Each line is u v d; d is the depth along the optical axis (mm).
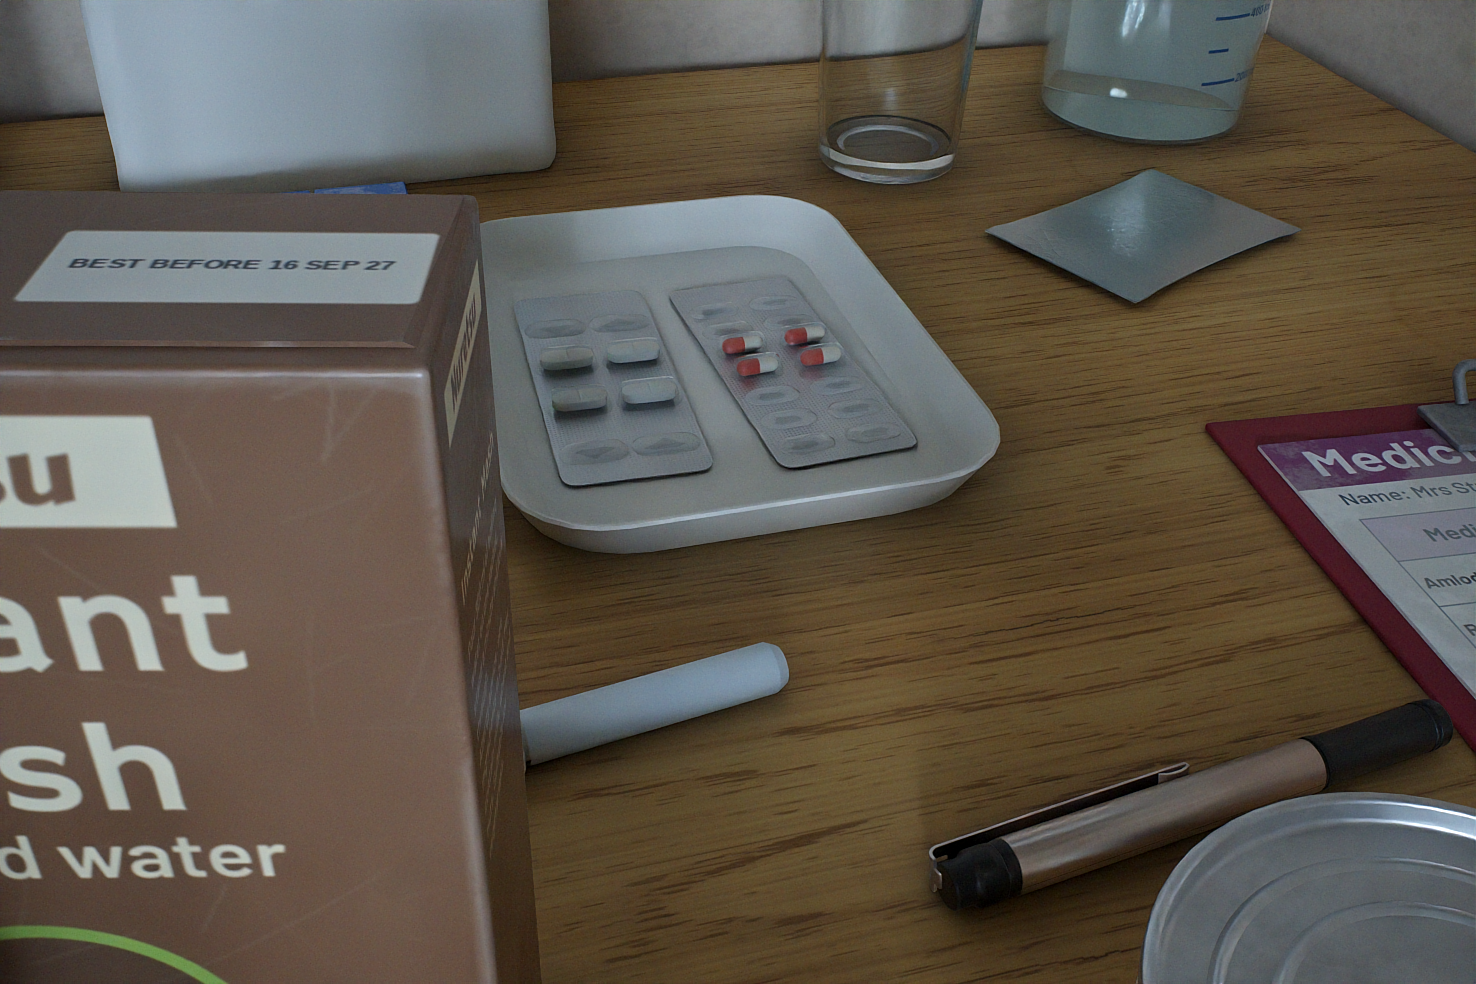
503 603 220
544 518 399
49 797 189
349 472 162
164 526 165
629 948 307
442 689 180
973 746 358
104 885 198
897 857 329
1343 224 609
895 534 427
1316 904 190
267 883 199
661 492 436
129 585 170
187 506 164
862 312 523
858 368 495
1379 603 402
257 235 178
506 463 426
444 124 608
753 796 343
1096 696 373
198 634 174
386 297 166
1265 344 524
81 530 165
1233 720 367
